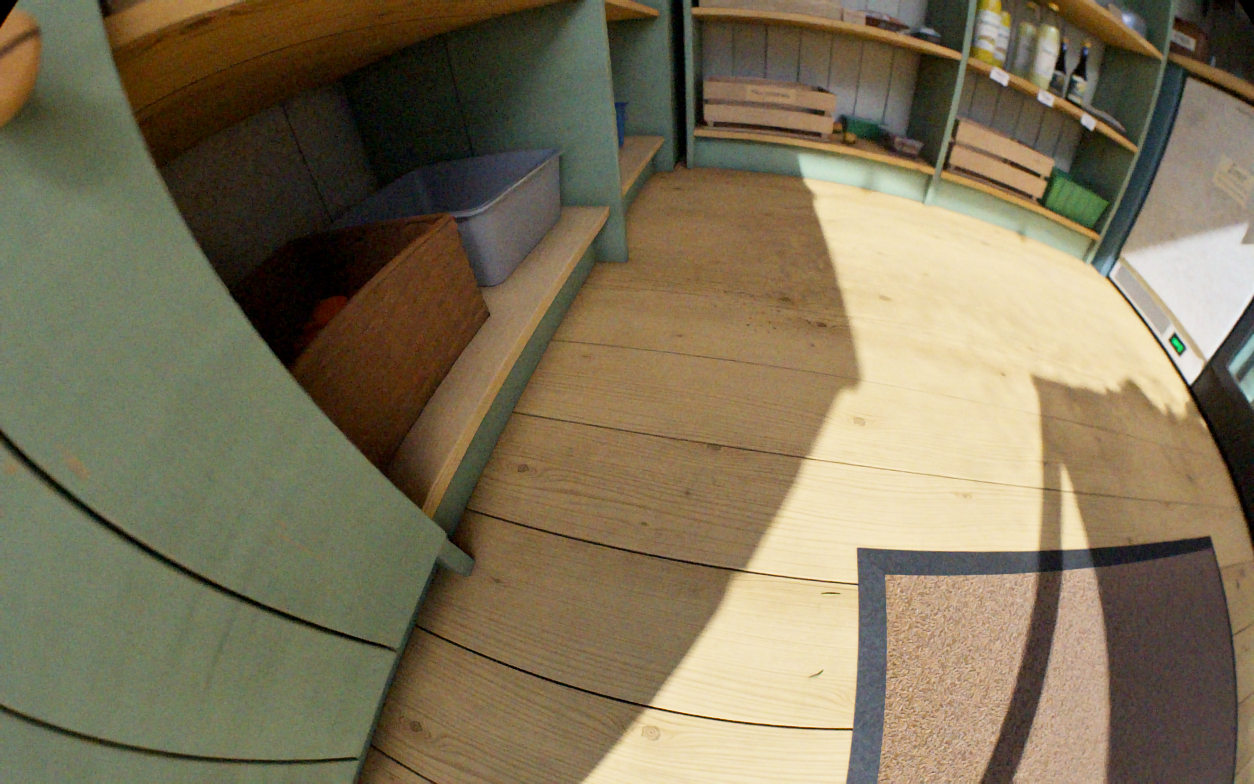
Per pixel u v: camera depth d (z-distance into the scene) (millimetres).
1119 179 501
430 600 354
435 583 366
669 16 736
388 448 323
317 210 548
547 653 320
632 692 293
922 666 262
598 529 398
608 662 312
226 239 387
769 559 361
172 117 124
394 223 361
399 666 307
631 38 769
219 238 374
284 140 426
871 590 322
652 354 556
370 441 299
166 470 86
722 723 268
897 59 791
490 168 581
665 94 883
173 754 54
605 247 706
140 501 73
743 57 967
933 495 377
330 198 568
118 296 59
